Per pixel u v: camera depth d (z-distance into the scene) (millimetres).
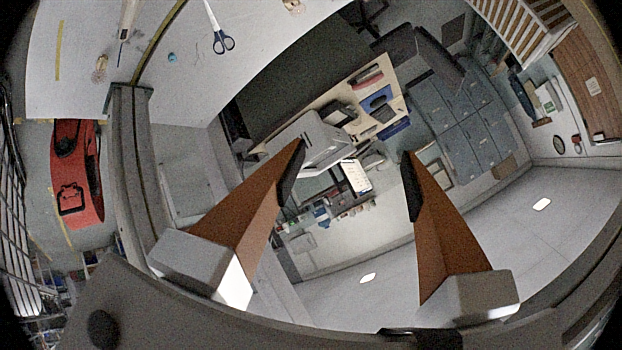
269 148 1006
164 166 2066
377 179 3846
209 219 50
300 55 916
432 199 58
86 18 128
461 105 2717
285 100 959
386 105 1260
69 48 140
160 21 257
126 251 259
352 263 4109
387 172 3760
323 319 2265
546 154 1862
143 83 359
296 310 761
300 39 913
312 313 2592
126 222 249
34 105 128
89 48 183
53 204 1053
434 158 3373
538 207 1420
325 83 869
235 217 52
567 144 1231
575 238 609
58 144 462
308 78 903
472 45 2323
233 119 1117
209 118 632
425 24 1743
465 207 3128
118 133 288
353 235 4088
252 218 52
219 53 420
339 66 837
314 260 4490
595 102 480
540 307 70
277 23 420
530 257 989
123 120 295
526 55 566
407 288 2031
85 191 604
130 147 294
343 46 823
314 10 422
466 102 2673
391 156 3721
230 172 878
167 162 2036
